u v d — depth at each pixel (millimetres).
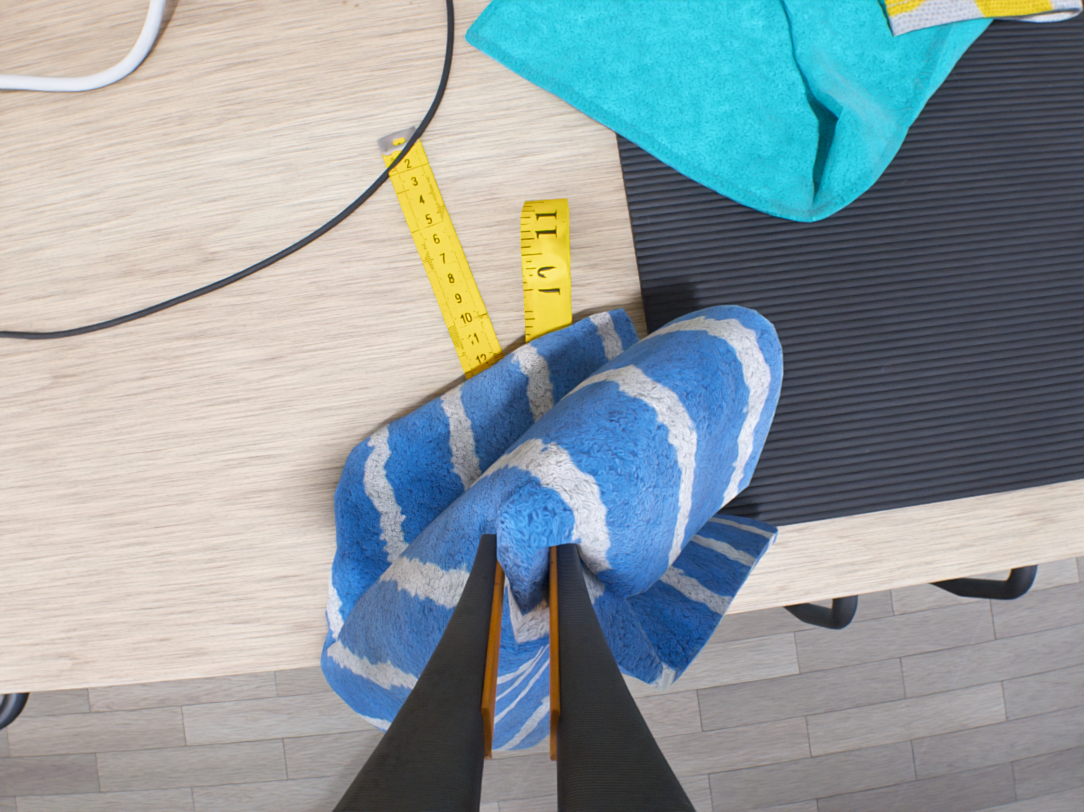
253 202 273
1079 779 1079
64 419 265
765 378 160
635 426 135
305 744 1116
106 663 254
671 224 263
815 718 1103
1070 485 254
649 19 271
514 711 236
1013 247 259
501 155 272
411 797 79
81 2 286
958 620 1114
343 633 208
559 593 115
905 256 260
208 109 278
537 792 1100
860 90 260
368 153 274
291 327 267
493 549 125
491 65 277
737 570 183
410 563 171
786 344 257
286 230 271
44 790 1114
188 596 256
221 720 1123
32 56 283
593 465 126
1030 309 257
